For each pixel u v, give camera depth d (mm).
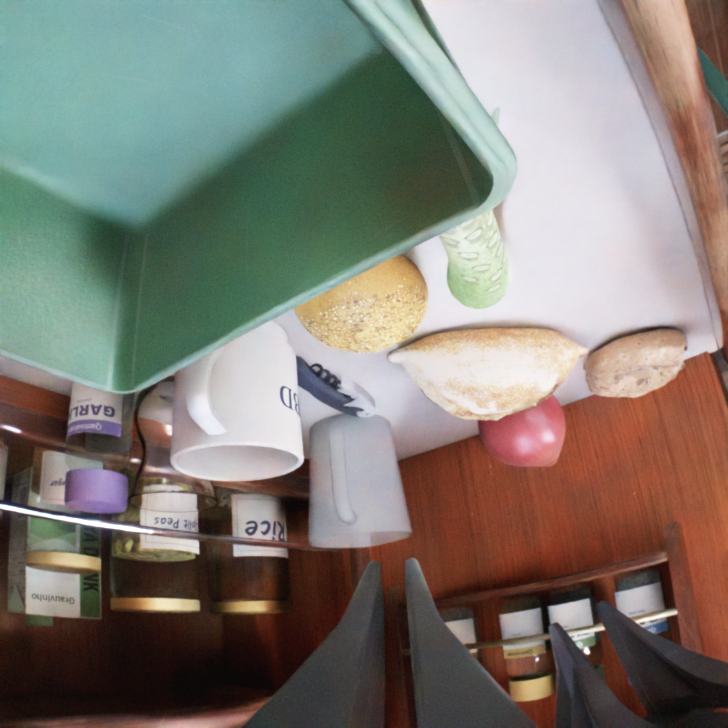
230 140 199
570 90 191
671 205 257
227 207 197
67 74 156
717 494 400
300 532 702
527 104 198
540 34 167
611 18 147
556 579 418
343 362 392
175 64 163
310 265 161
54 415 380
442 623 109
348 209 157
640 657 245
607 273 315
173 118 184
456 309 340
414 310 282
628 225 273
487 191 128
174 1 140
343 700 88
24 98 160
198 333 186
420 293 281
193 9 144
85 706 456
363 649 104
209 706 377
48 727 269
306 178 173
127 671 597
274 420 295
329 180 166
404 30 86
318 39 162
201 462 336
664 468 440
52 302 191
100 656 578
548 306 347
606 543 455
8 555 539
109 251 221
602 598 440
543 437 406
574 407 516
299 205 172
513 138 215
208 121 189
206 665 693
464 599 466
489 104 198
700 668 202
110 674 576
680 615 342
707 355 439
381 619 131
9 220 181
